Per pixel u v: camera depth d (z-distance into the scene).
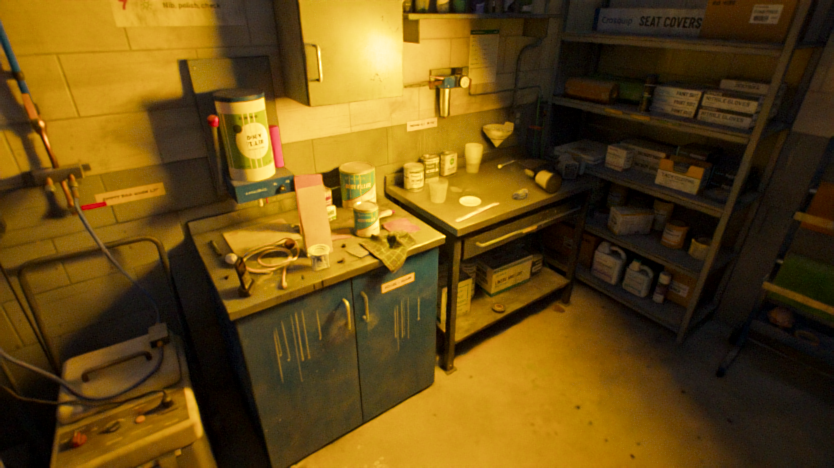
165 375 1.424
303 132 1.925
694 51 2.427
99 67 1.423
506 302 2.528
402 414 2.061
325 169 2.061
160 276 1.795
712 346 2.497
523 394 2.174
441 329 2.315
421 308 1.924
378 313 1.772
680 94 2.240
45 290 1.572
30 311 1.569
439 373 2.293
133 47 1.456
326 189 1.990
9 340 1.565
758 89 2.080
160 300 1.833
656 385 2.235
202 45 1.571
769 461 1.864
